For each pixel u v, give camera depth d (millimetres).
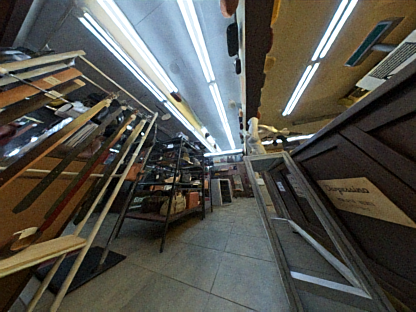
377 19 1070
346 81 1711
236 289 442
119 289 451
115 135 688
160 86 1745
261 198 562
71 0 925
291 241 811
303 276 384
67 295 429
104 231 1056
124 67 1460
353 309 365
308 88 1824
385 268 360
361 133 321
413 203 256
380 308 294
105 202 2008
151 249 736
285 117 2596
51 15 1013
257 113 1968
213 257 644
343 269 413
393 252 334
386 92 240
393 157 268
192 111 2295
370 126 296
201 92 1868
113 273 535
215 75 1585
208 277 503
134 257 655
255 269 546
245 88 1356
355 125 331
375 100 261
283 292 427
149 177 1246
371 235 385
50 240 413
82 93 1850
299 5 979
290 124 2900
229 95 1940
